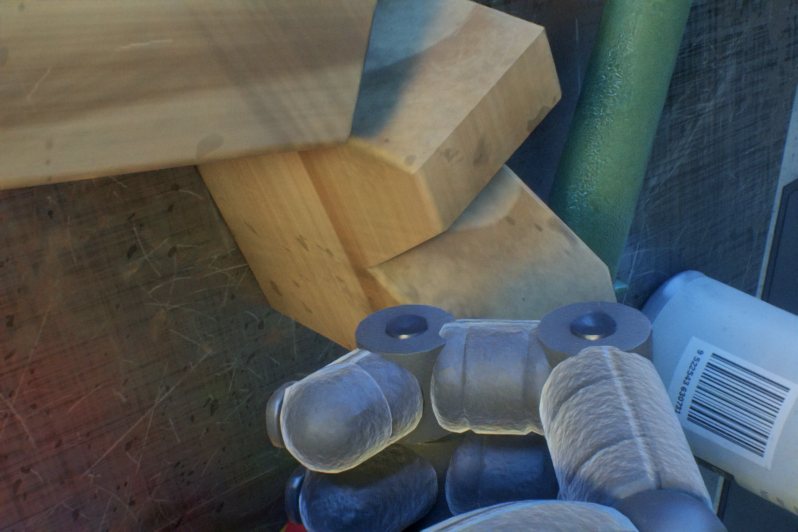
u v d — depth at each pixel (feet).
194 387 1.391
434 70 1.081
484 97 1.055
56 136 0.770
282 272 1.333
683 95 1.871
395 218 1.103
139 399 1.342
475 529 0.598
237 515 1.509
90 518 1.351
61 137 0.773
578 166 1.614
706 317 1.953
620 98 1.579
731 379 1.902
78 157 0.786
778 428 1.862
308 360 1.503
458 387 0.766
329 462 0.747
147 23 0.788
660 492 0.643
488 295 1.236
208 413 1.419
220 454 1.454
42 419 1.263
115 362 1.303
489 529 0.597
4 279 1.178
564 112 1.684
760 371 1.889
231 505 1.496
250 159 1.194
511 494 0.805
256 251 1.336
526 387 0.759
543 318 0.778
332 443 0.742
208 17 0.818
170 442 1.394
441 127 1.047
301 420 0.744
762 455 1.881
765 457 1.879
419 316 0.795
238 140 0.870
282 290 1.367
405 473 0.799
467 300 1.229
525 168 1.667
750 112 2.025
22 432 1.251
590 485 0.663
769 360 1.892
